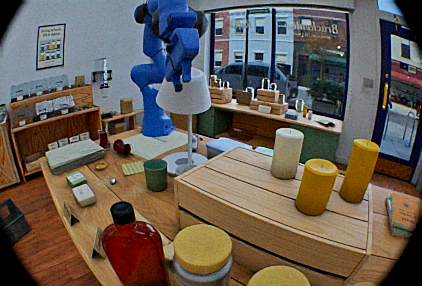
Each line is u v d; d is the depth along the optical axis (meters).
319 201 0.302
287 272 0.167
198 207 0.410
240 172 0.473
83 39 2.392
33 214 1.266
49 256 0.925
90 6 2.272
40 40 1.828
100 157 0.836
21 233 0.970
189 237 0.223
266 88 2.781
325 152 2.187
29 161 1.921
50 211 1.385
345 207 0.323
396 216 0.379
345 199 0.342
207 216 0.400
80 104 2.414
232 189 0.406
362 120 2.217
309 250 0.268
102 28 2.580
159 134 1.119
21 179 1.718
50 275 0.775
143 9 0.796
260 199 0.373
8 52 1.455
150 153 0.910
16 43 1.521
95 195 0.578
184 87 0.636
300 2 2.229
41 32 1.795
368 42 1.873
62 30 2.059
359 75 2.104
